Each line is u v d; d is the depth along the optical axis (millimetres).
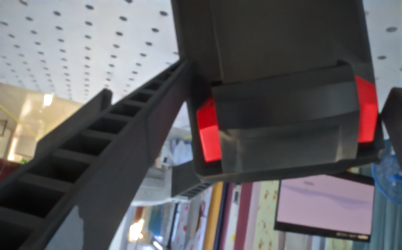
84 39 524
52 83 832
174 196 266
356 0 111
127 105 83
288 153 108
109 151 63
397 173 1609
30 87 917
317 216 2250
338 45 113
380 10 320
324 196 2297
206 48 121
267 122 97
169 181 281
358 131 101
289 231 2147
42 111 5399
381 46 385
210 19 120
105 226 66
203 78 122
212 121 104
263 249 3634
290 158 111
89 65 646
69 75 737
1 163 352
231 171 122
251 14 104
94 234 61
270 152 108
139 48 523
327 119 95
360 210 2406
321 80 97
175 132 5140
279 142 103
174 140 5663
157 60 559
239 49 105
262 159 112
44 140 204
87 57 613
